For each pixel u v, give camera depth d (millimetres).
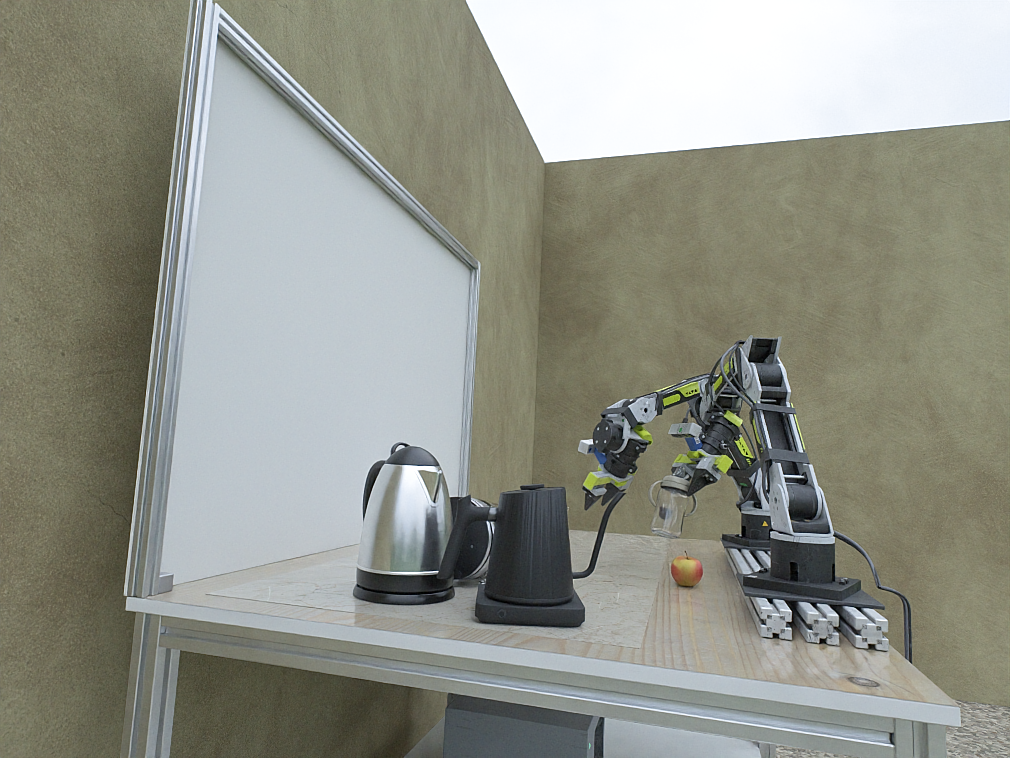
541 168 3991
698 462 1415
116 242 1079
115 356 1079
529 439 3779
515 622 882
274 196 1271
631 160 3922
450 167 2527
